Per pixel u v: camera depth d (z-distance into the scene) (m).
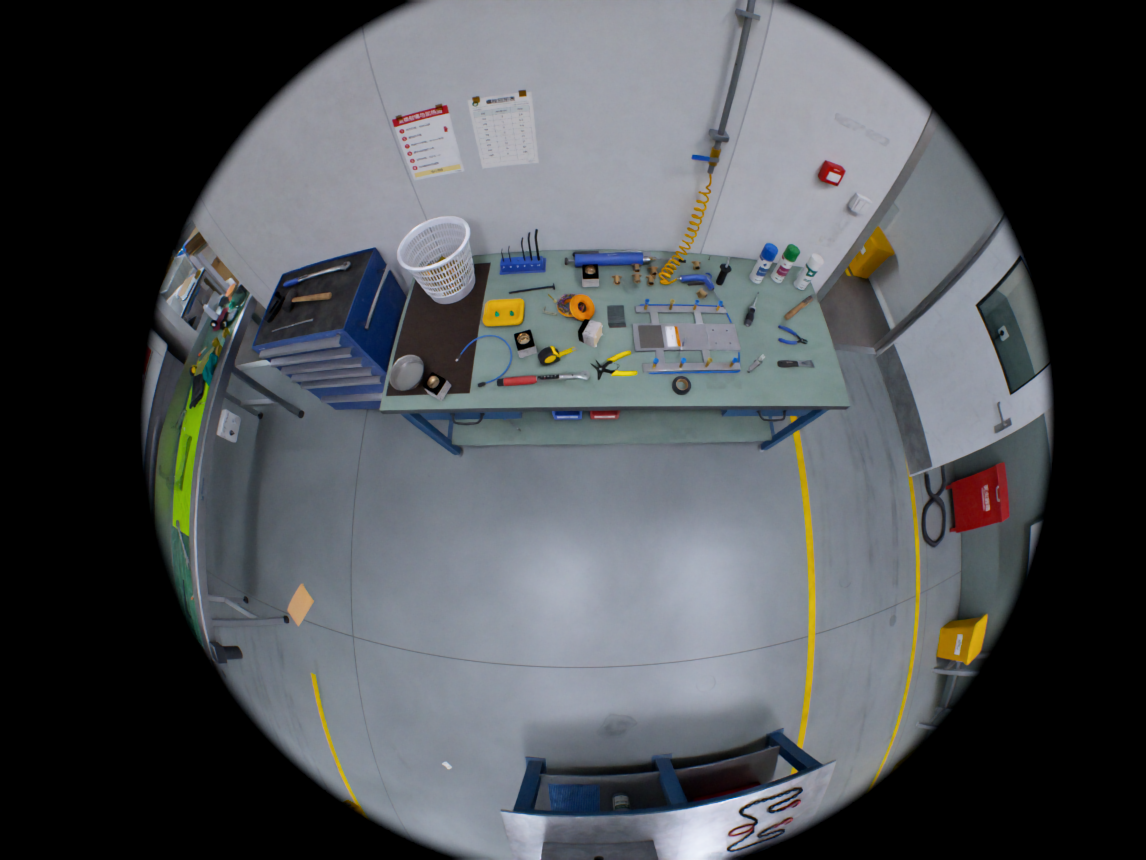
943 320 1.524
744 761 1.268
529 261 1.405
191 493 0.964
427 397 1.251
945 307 1.479
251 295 1.418
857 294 2.543
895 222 2.102
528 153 1.028
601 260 1.421
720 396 1.272
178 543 0.884
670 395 1.269
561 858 0.636
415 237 1.222
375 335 1.430
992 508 1.377
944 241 1.580
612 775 1.277
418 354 1.310
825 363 1.338
